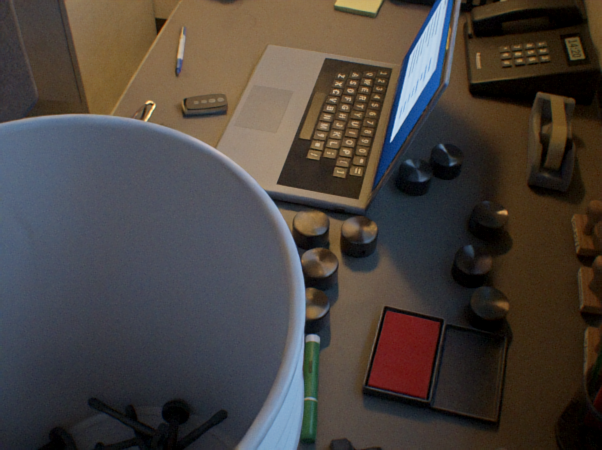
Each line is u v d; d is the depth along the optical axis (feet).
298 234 2.827
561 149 3.053
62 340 2.000
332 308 2.677
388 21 4.078
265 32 3.961
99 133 1.532
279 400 1.068
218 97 3.476
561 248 2.909
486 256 2.750
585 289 2.684
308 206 3.039
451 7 2.863
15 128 1.498
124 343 2.082
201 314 1.875
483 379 2.464
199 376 2.121
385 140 3.129
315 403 2.348
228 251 1.596
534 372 2.497
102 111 6.893
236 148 3.203
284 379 1.093
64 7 5.781
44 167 1.587
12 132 1.500
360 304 2.693
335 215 3.007
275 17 4.074
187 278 1.797
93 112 6.684
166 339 2.044
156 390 2.264
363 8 4.108
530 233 2.964
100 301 1.937
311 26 4.015
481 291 2.632
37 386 2.051
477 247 2.781
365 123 3.339
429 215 3.021
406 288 2.750
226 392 2.077
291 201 3.027
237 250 1.556
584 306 2.638
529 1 3.750
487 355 2.534
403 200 3.078
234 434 2.231
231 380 1.997
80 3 6.022
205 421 2.309
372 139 3.268
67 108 6.914
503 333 2.612
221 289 1.726
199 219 1.607
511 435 2.325
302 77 3.585
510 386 2.456
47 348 1.988
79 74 6.287
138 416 2.301
